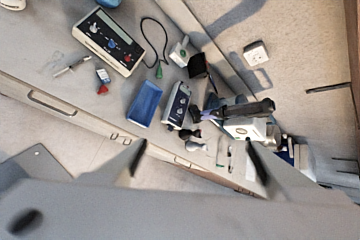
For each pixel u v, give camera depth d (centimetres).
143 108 53.4
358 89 44.2
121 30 46.1
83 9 44.1
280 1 50.9
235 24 62.4
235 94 101.7
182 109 61.1
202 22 66.3
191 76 70.6
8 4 32.6
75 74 41.0
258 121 72.9
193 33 70.4
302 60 66.9
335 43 56.7
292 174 6.6
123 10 52.7
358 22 28.8
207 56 80.0
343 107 83.4
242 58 76.3
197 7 61.3
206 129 76.6
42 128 100.4
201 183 198.1
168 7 63.3
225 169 84.0
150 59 58.1
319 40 57.6
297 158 115.2
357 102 53.4
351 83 66.2
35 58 35.8
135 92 52.3
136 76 53.3
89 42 40.6
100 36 41.8
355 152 121.2
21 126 94.0
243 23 61.1
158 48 61.4
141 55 50.0
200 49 77.4
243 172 97.3
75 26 38.1
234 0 55.0
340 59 61.3
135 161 8.7
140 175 142.8
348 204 5.0
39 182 5.0
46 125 101.9
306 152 113.4
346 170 159.0
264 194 115.6
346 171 161.4
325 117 95.5
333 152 133.1
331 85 73.4
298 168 111.7
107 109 45.5
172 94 60.9
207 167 73.8
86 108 41.8
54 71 38.0
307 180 6.3
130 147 9.5
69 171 107.5
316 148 136.8
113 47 43.0
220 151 82.7
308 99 86.5
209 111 61.5
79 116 65.3
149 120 53.1
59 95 38.1
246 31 63.5
